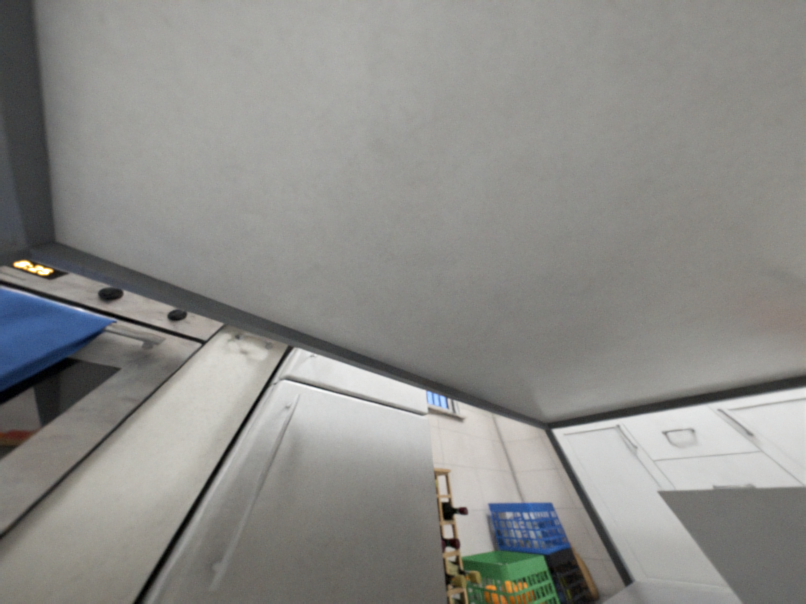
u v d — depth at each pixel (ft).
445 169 0.873
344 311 1.506
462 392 2.589
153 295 1.238
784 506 1.279
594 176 0.897
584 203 0.977
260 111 0.740
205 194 0.934
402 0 0.580
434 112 0.746
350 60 0.657
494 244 1.128
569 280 1.315
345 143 0.807
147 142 0.800
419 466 2.155
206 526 1.116
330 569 1.299
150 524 1.148
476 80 0.690
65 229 1.046
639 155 0.844
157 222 1.024
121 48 0.636
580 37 0.629
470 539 4.081
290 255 1.166
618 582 4.136
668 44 0.640
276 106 0.731
